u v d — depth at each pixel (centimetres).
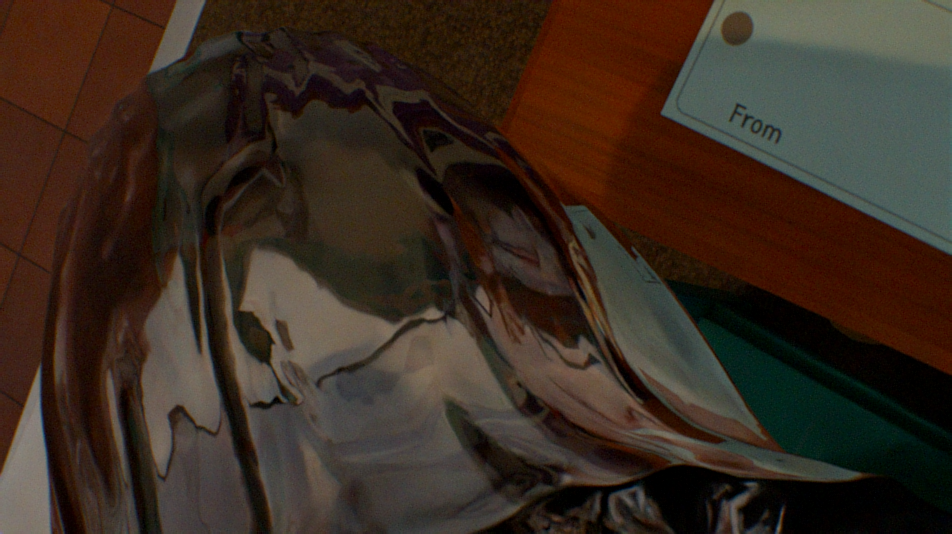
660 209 37.1
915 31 34.4
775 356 111.9
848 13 35.1
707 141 36.7
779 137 35.7
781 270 35.6
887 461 106.9
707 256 36.8
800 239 35.5
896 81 34.5
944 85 34.0
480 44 141.4
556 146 38.5
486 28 141.3
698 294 112.5
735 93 36.3
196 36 156.8
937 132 34.0
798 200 35.6
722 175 36.5
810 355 111.7
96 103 162.5
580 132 38.3
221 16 155.5
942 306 33.8
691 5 37.1
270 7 152.8
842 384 110.4
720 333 113.4
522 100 39.1
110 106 161.5
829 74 35.2
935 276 33.9
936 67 34.1
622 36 37.9
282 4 152.1
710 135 36.5
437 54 143.5
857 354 123.2
